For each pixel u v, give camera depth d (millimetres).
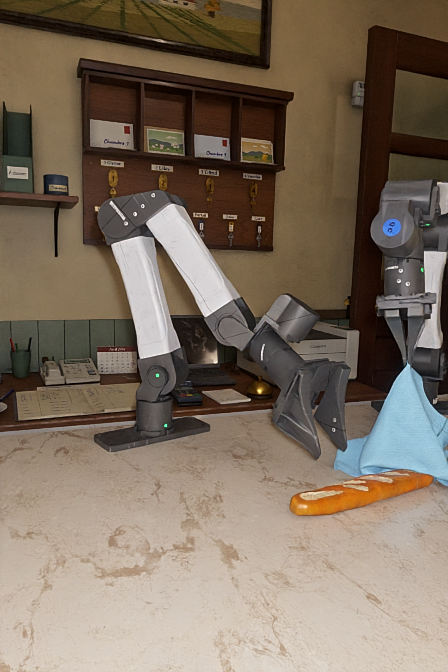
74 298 1993
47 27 1798
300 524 612
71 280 1979
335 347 1898
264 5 2069
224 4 2024
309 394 720
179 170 2046
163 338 843
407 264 739
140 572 510
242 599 474
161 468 763
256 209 2189
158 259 2089
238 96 1998
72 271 1976
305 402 716
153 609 457
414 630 440
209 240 2135
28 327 1948
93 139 1897
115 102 1922
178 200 848
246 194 2163
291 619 449
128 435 869
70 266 1970
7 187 1616
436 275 991
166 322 856
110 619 443
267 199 2200
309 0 2152
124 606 460
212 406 1584
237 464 786
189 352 2035
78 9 1842
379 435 748
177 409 1542
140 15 1919
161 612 453
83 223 1948
